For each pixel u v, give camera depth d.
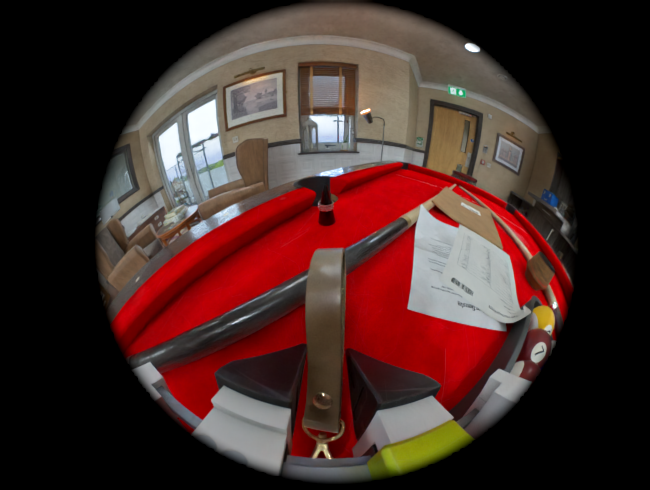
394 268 0.147
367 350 0.083
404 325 0.096
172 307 0.082
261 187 1.062
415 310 0.105
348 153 1.609
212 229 0.144
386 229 0.166
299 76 0.913
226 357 0.066
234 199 0.950
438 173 0.643
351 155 1.631
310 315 0.066
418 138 1.969
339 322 0.063
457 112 1.234
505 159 1.009
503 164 1.086
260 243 0.180
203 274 0.128
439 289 0.119
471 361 0.054
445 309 0.101
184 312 0.084
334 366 0.056
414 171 0.735
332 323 0.063
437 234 0.198
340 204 0.276
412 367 0.068
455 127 1.456
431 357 0.070
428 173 0.692
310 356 0.059
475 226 0.221
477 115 0.959
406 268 0.146
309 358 0.059
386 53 0.617
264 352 0.078
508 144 0.803
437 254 0.161
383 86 1.005
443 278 0.129
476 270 0.132
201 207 0.770
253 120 1.088
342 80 0.972
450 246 0.174
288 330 0.095
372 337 0.091
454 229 0.212
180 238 0.130
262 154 0.937
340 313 0.064
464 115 1.178
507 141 0.788
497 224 0.252
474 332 0.074
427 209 0.241
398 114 1.275
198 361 0.053
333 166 1.699
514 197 1.158
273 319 0.090
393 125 1.385
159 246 0.749
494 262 0.139
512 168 0.969
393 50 0.547
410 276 0.137
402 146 1.573
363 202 0.286
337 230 0.204
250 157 0.873
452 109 1.252
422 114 1.650
